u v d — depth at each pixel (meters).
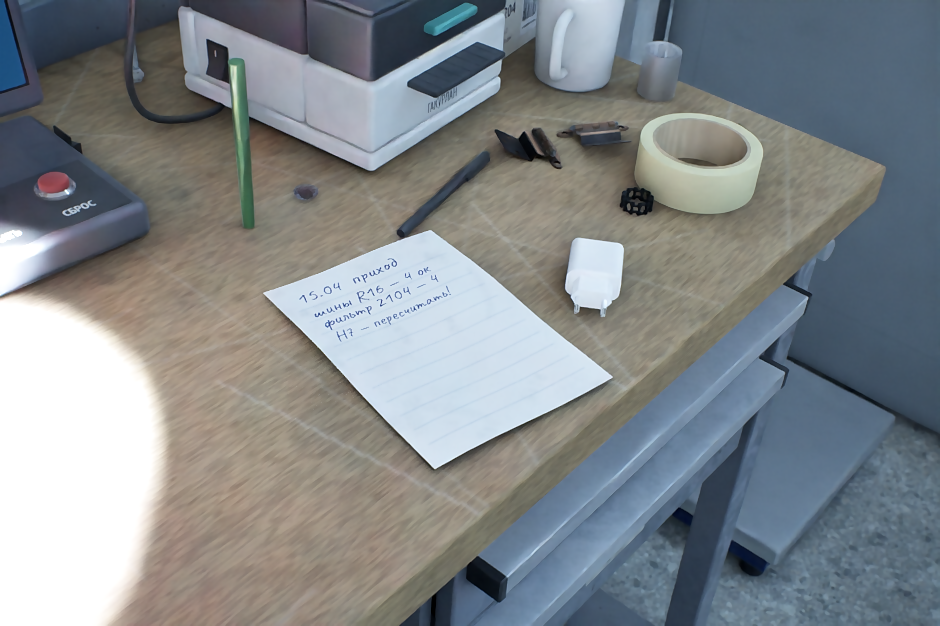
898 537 1.879
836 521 1.898
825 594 1.780
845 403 1.977
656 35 2.015
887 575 1.816
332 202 0.929
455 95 1.013
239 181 0.867
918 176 1.854
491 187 0.960
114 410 0.732
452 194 0.948
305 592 0.632
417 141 0.994
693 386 0.925
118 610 0.616
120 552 0.646
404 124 0.965
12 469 0.688
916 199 1.875
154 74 1.076
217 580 0.635
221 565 0.643
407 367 0.776
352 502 0.684
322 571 0.644
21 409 0.728
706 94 1.111
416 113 0.973
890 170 1.882
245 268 0.854
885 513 1.918
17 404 0.731
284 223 0.902
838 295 2.059
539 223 0.923
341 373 0.771
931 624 1.748
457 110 1.027
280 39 0.939
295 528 0.666
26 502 0.669
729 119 1.075
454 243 0.895
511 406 0.751
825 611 1.755
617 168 0.995
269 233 0.891
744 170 0.933
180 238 0.879
